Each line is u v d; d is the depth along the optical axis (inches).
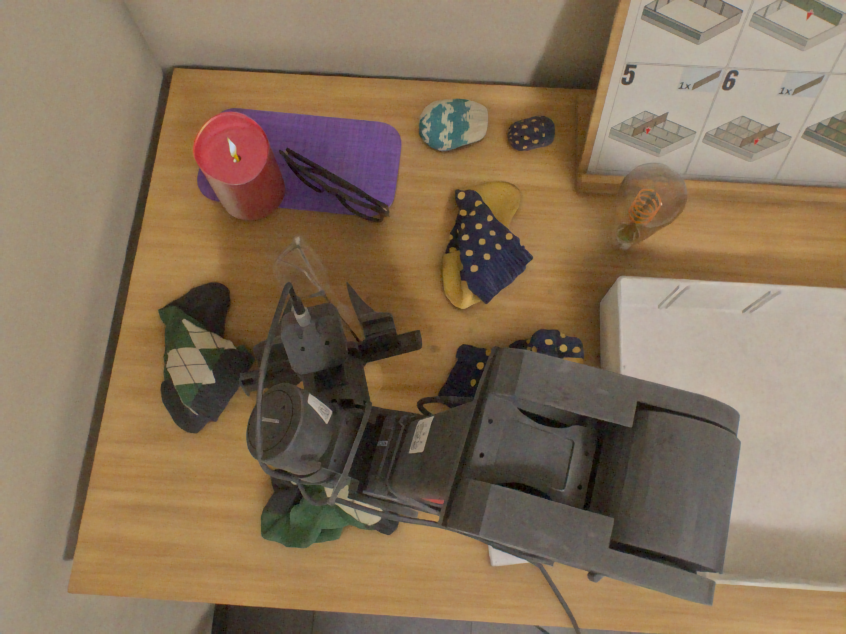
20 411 24.57
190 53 33.53
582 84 33.92
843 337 29.05
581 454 12.84
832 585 24.46
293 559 26.50
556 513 11.56
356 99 32.80
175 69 33.31
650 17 25.54
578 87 34.16
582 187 30.80
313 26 31.21
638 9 25.34
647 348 28.90
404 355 28.97
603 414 12.04
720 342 28.98
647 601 26.05
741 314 29.36
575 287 29.90
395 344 25.52
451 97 32.83
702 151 29.87
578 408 12.10
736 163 30.25
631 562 11.24
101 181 29.40
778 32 25.69
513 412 12.68
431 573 26.35
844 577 26.16
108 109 29.63
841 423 27.94
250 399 28.40
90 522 26.92
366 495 21.60
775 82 27.23
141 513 27.02
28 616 25.84
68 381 27.69
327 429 20.72
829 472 27.35
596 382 12.23
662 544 11.24
